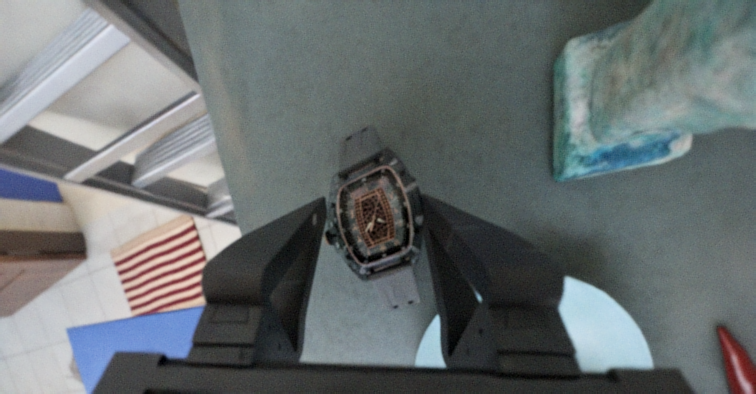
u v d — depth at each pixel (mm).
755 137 120
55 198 1406
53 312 1638
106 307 1497
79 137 623
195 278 1272
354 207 126
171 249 1279
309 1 160
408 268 130
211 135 578
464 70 145
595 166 124
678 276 137
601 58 112
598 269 146
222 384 68
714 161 125
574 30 130
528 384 63
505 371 65
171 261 1293
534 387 63
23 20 376
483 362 75
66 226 1404
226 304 80
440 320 115
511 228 153
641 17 91
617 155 121
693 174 128
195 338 74
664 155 117
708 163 126
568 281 132
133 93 545
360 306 188
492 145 148
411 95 155
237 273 77
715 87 73
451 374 68
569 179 135
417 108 155
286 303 114
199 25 181
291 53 168
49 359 1744
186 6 181
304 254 123
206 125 596
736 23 64
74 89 501
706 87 75
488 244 82
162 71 514
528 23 134
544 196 146
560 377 64
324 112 170
